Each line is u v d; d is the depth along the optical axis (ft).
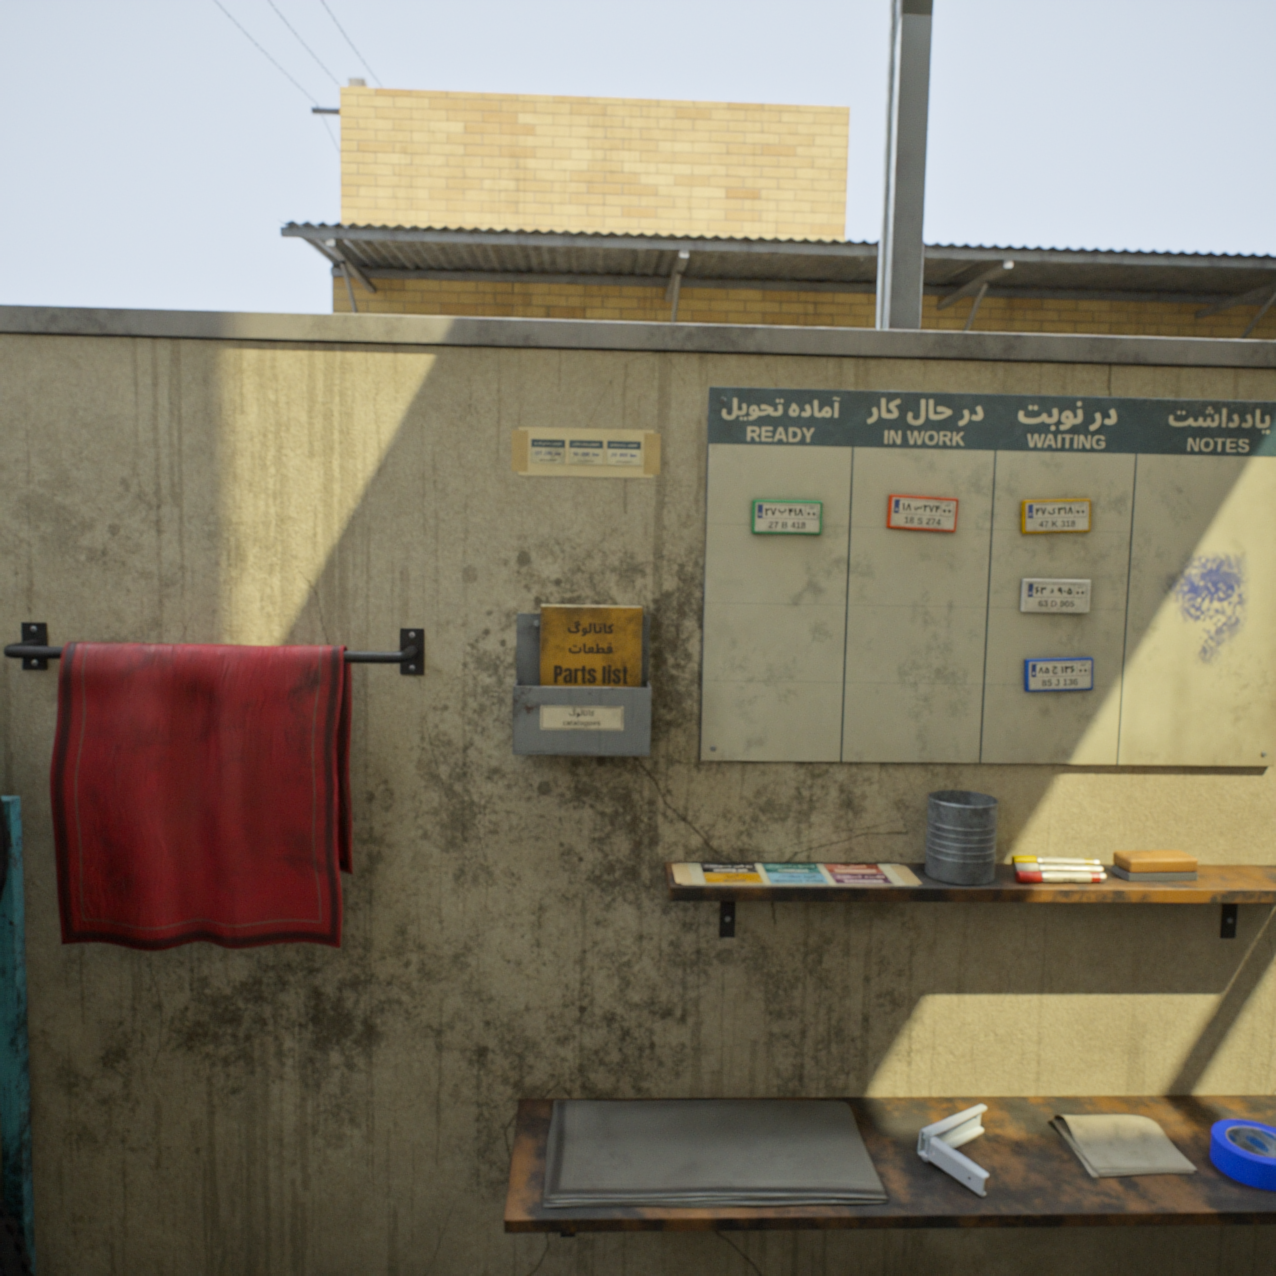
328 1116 5.494
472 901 5.425
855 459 5.269
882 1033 5.591
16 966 5.191
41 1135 5.434
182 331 5.073
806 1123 5.270
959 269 20.338
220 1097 5.459
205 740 4.985
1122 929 5.599
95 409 5.119
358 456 5.196
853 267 20.356
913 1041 5.602
